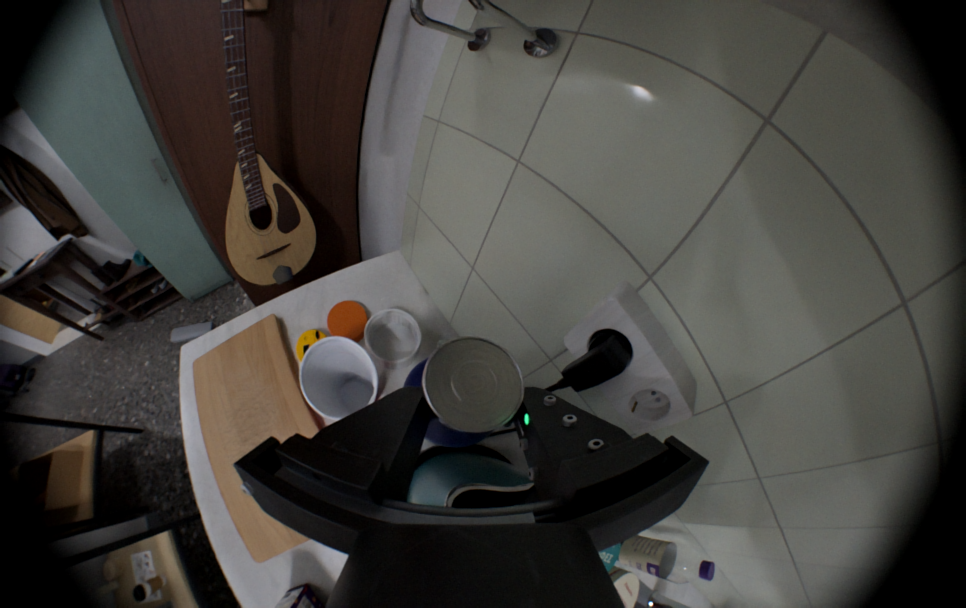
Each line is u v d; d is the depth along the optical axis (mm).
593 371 127
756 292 52
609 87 84
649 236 116
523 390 102
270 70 135
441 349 106
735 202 53
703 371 93
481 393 97
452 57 161
